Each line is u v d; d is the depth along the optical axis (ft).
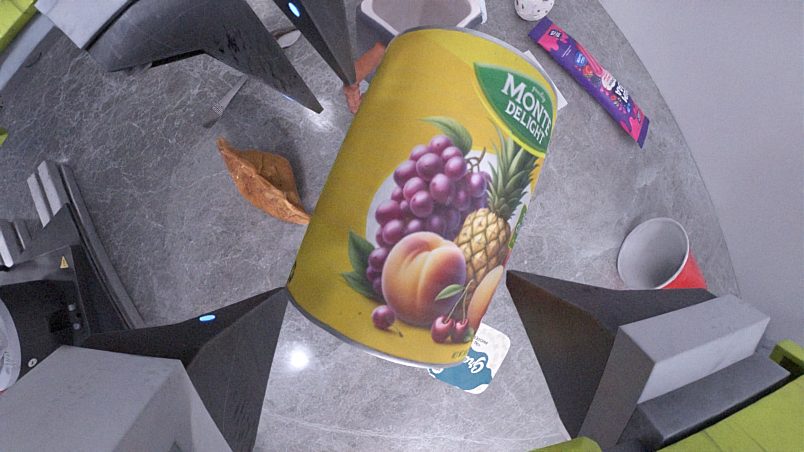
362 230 0.284
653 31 0.999
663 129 1.155
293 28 0.967
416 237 0.275
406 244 0.275
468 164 0.277
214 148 0.947
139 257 0.905
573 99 1.096
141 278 0.904
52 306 0.628
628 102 1.010
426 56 0.291
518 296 0.328
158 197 0.919
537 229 1.063
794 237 0.820
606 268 1.095
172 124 0.928
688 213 1.164
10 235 0.739
